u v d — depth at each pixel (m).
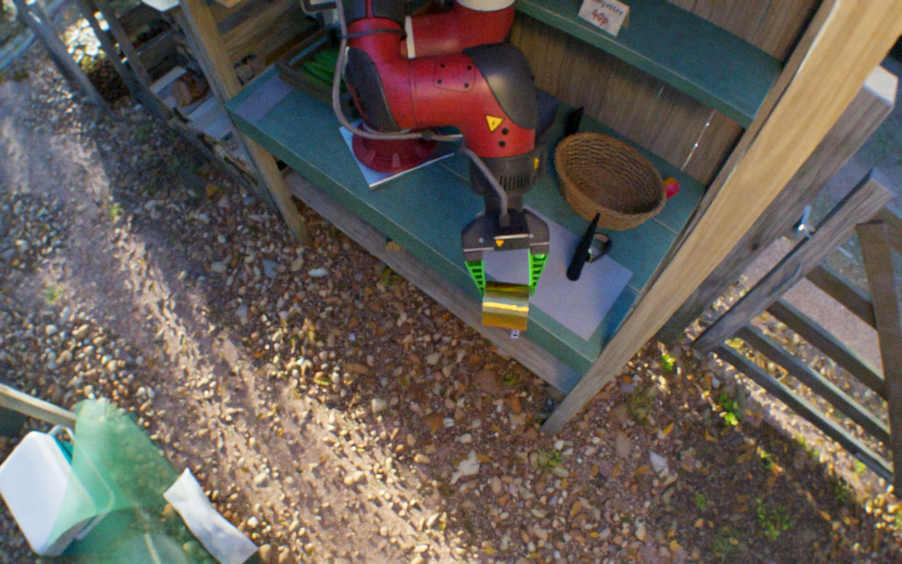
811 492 1.584
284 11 1.408
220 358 1.817
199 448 1.663
